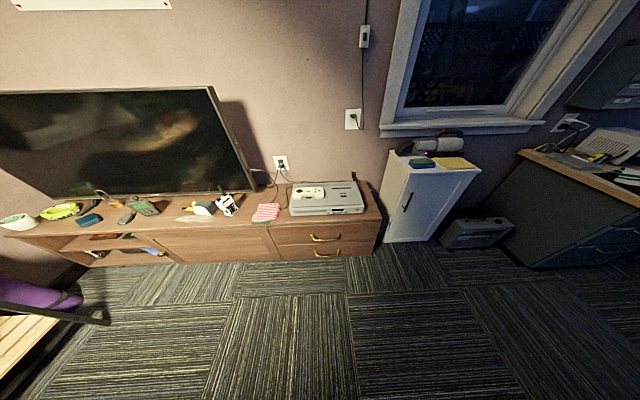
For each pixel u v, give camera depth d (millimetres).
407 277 1158
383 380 786
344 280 1151
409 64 835
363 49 717
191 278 1178
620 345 868
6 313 922
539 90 898
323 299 1059
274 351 872
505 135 1044
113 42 673
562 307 1004
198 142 757
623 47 736
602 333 907
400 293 1079
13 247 957
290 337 915
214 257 1079
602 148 951
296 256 1118
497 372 800
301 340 905
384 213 1249
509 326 937
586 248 939
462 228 1111
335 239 919
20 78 737
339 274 1183
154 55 706
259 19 648
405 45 711
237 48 703
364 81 807
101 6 605
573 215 913
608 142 930
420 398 743
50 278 1076
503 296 1056
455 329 931
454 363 827
